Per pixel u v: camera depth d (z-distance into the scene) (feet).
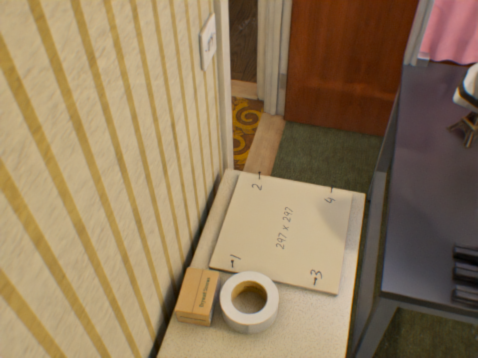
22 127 1.625
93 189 2.200
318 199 4.232
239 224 4.072
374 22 7.068
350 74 7.817
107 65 2.115
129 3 2.209
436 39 5.722
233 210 4.162
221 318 3.602
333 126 8.705
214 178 4.480
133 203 2.691
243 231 4.029
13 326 1.786
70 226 2.059
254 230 4.034
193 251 4.215
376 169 7.168
